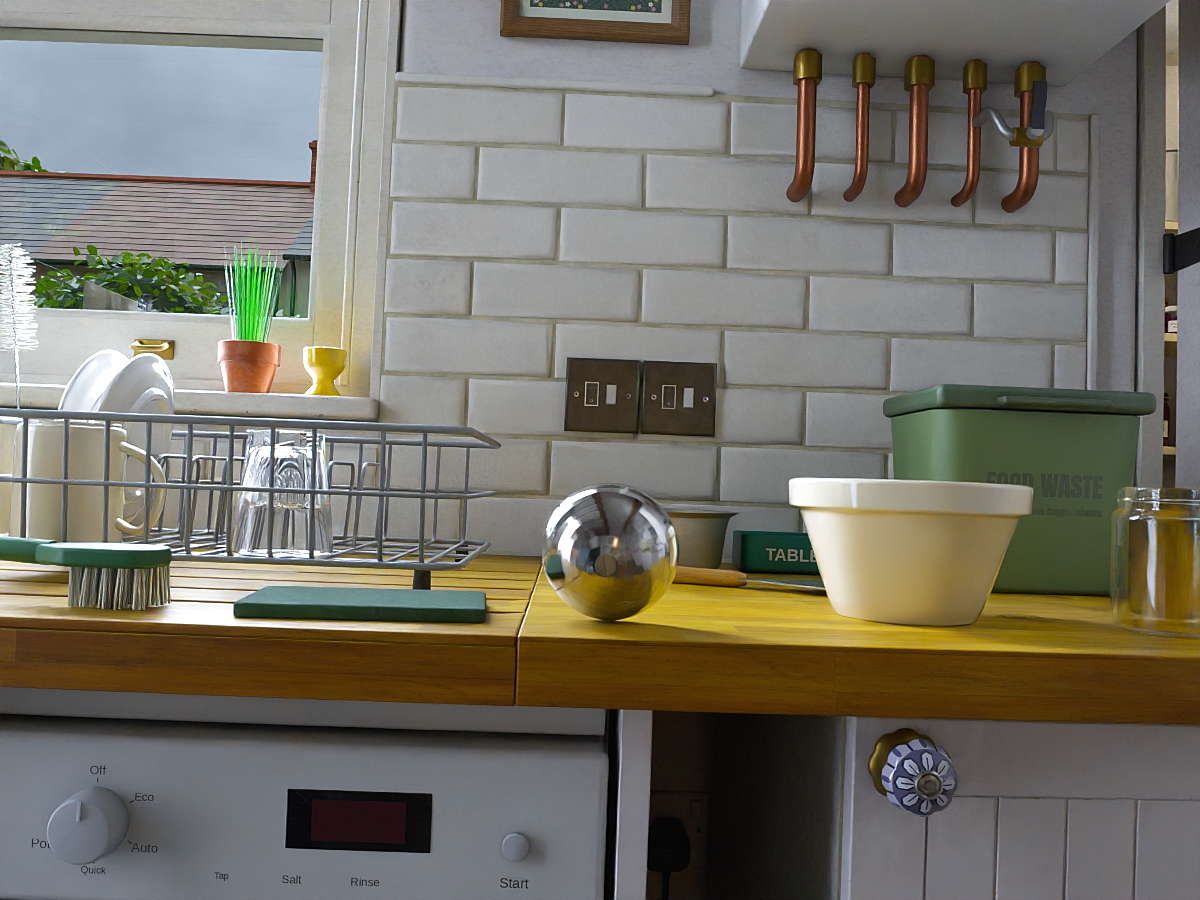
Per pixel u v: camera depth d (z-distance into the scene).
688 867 1.186
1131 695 0.584
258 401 1.163
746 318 1.205
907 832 0.607
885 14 1.066
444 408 1.191
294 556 0.803
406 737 0.622
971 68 1.162
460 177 1.203
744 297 1.206
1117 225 1.233
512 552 1.183
